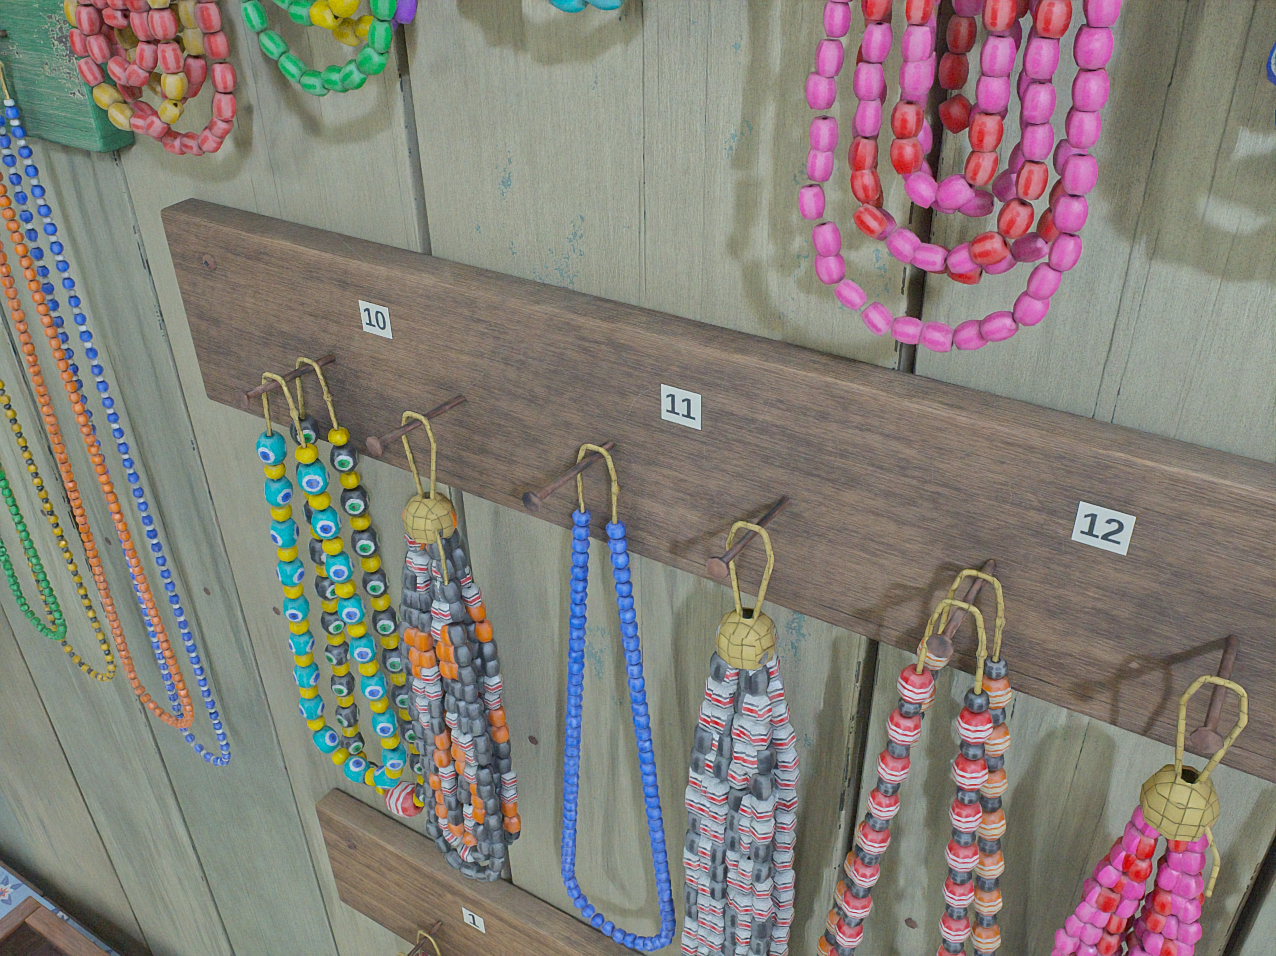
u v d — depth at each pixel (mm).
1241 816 385
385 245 468
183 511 680
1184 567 329
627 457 428
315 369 480
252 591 678
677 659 501
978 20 308
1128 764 400
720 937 482
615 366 409
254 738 782
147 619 696
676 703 516
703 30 351
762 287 385
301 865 847
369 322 470
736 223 378
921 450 358
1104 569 343
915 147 270
